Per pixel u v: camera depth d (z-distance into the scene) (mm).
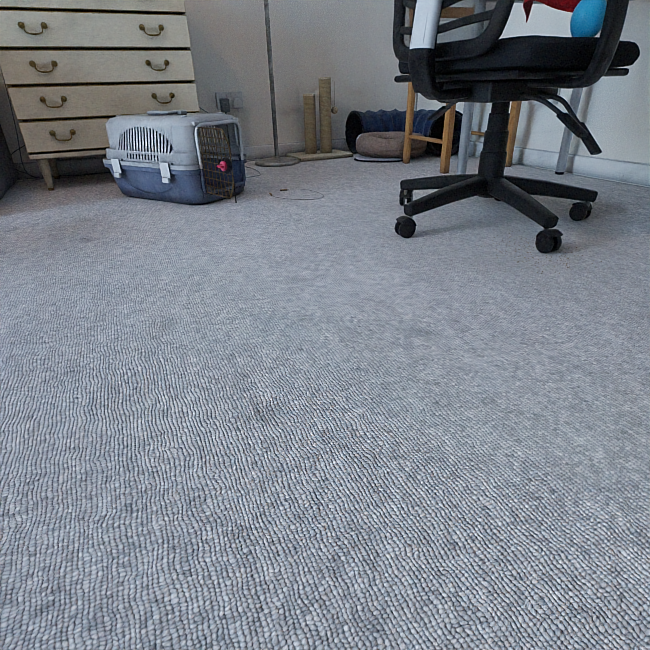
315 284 972
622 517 439
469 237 1236
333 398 617
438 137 2769
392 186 1871
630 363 674
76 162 2311
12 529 444
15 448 546
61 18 1714
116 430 570
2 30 1661
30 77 1757
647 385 625
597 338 741
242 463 515
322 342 752
